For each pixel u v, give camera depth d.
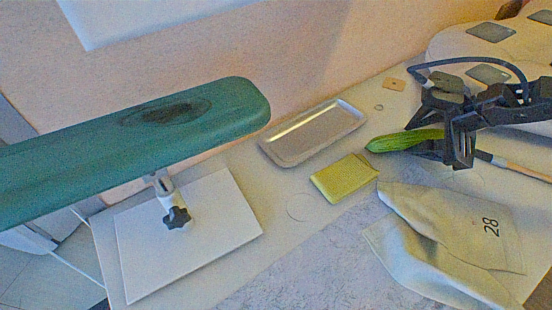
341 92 0.687
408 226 0.423
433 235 0.394
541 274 0.380
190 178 0.512
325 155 0.540
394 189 0.474
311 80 0.595
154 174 0.313
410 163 0.519
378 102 0.646
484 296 0.340
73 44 0.317
